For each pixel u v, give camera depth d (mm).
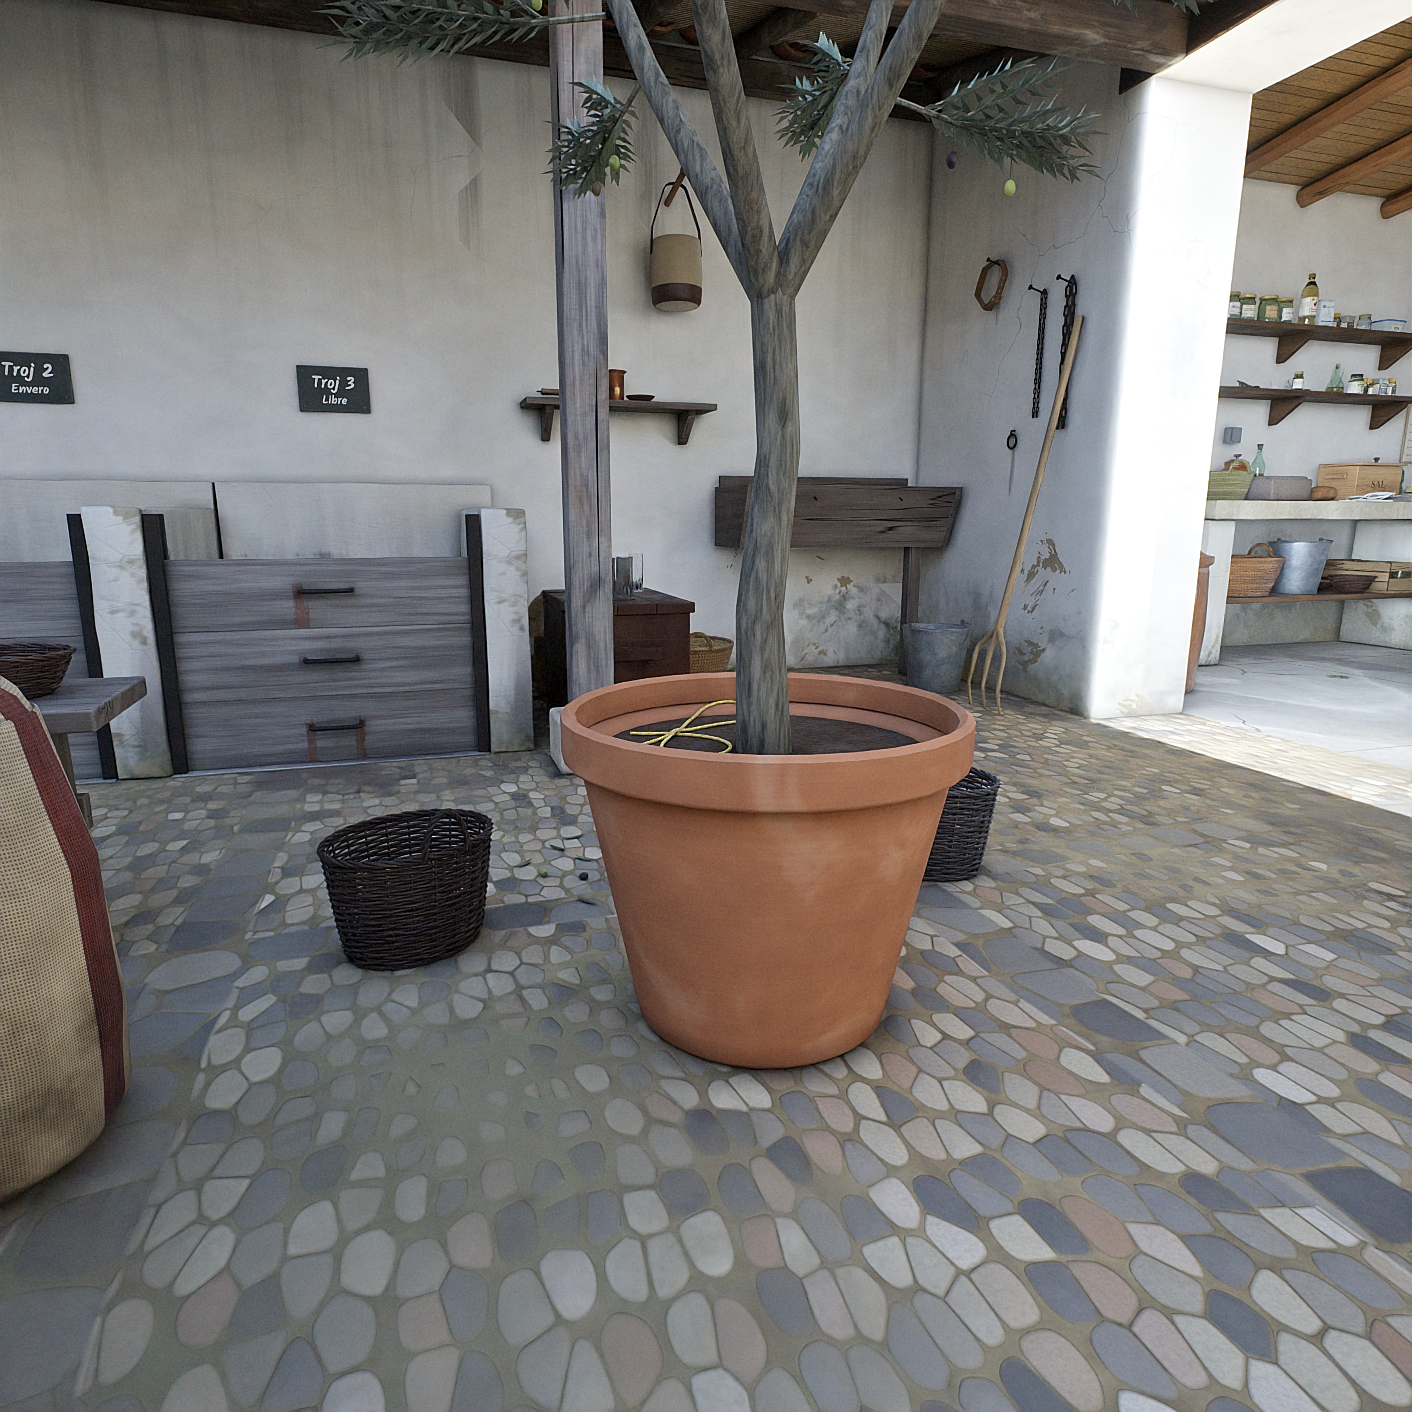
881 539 4052
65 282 3282
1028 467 3647
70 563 2455
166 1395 782
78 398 3362
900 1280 901
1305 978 1490
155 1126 1125
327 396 3594
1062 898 1798
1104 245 3188
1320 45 2737
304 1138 1104
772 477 1218
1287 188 4757
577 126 1500
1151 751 2913
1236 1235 959
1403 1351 826
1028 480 3651
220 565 2564
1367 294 5050
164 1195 1011
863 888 1145
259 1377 799
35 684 1422
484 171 3616
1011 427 3733
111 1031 1060
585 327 2439
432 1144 1094
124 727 2531
